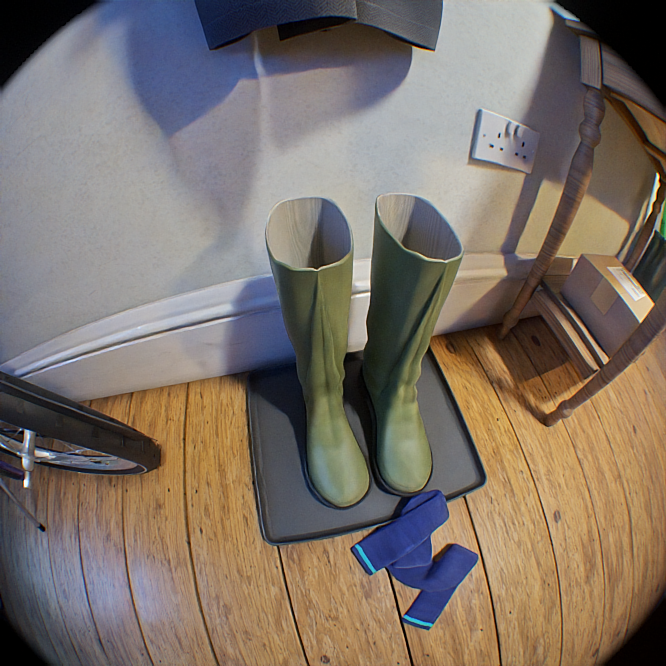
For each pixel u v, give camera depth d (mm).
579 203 247
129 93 122
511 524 326
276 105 199
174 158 217
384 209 263
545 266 378
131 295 352
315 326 245
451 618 238
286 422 475
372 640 232
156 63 105
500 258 440
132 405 501
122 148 177
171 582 283
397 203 261
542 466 380
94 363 413
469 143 255
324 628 252
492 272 451
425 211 256
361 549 333
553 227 319
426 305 246
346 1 54
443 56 144
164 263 330
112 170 193
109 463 358
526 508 338
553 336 581
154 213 265
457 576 273
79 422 159
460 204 344
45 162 123
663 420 325
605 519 255
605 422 401
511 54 108
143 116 157
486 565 290
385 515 368
